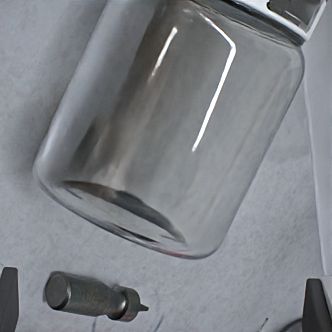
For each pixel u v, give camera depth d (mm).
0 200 538
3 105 515
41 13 507
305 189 704
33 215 557
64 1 513
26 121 528
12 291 128
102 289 590
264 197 679
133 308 607
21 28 503
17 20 500
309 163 695
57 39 520
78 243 587
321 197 716
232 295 700
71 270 592
